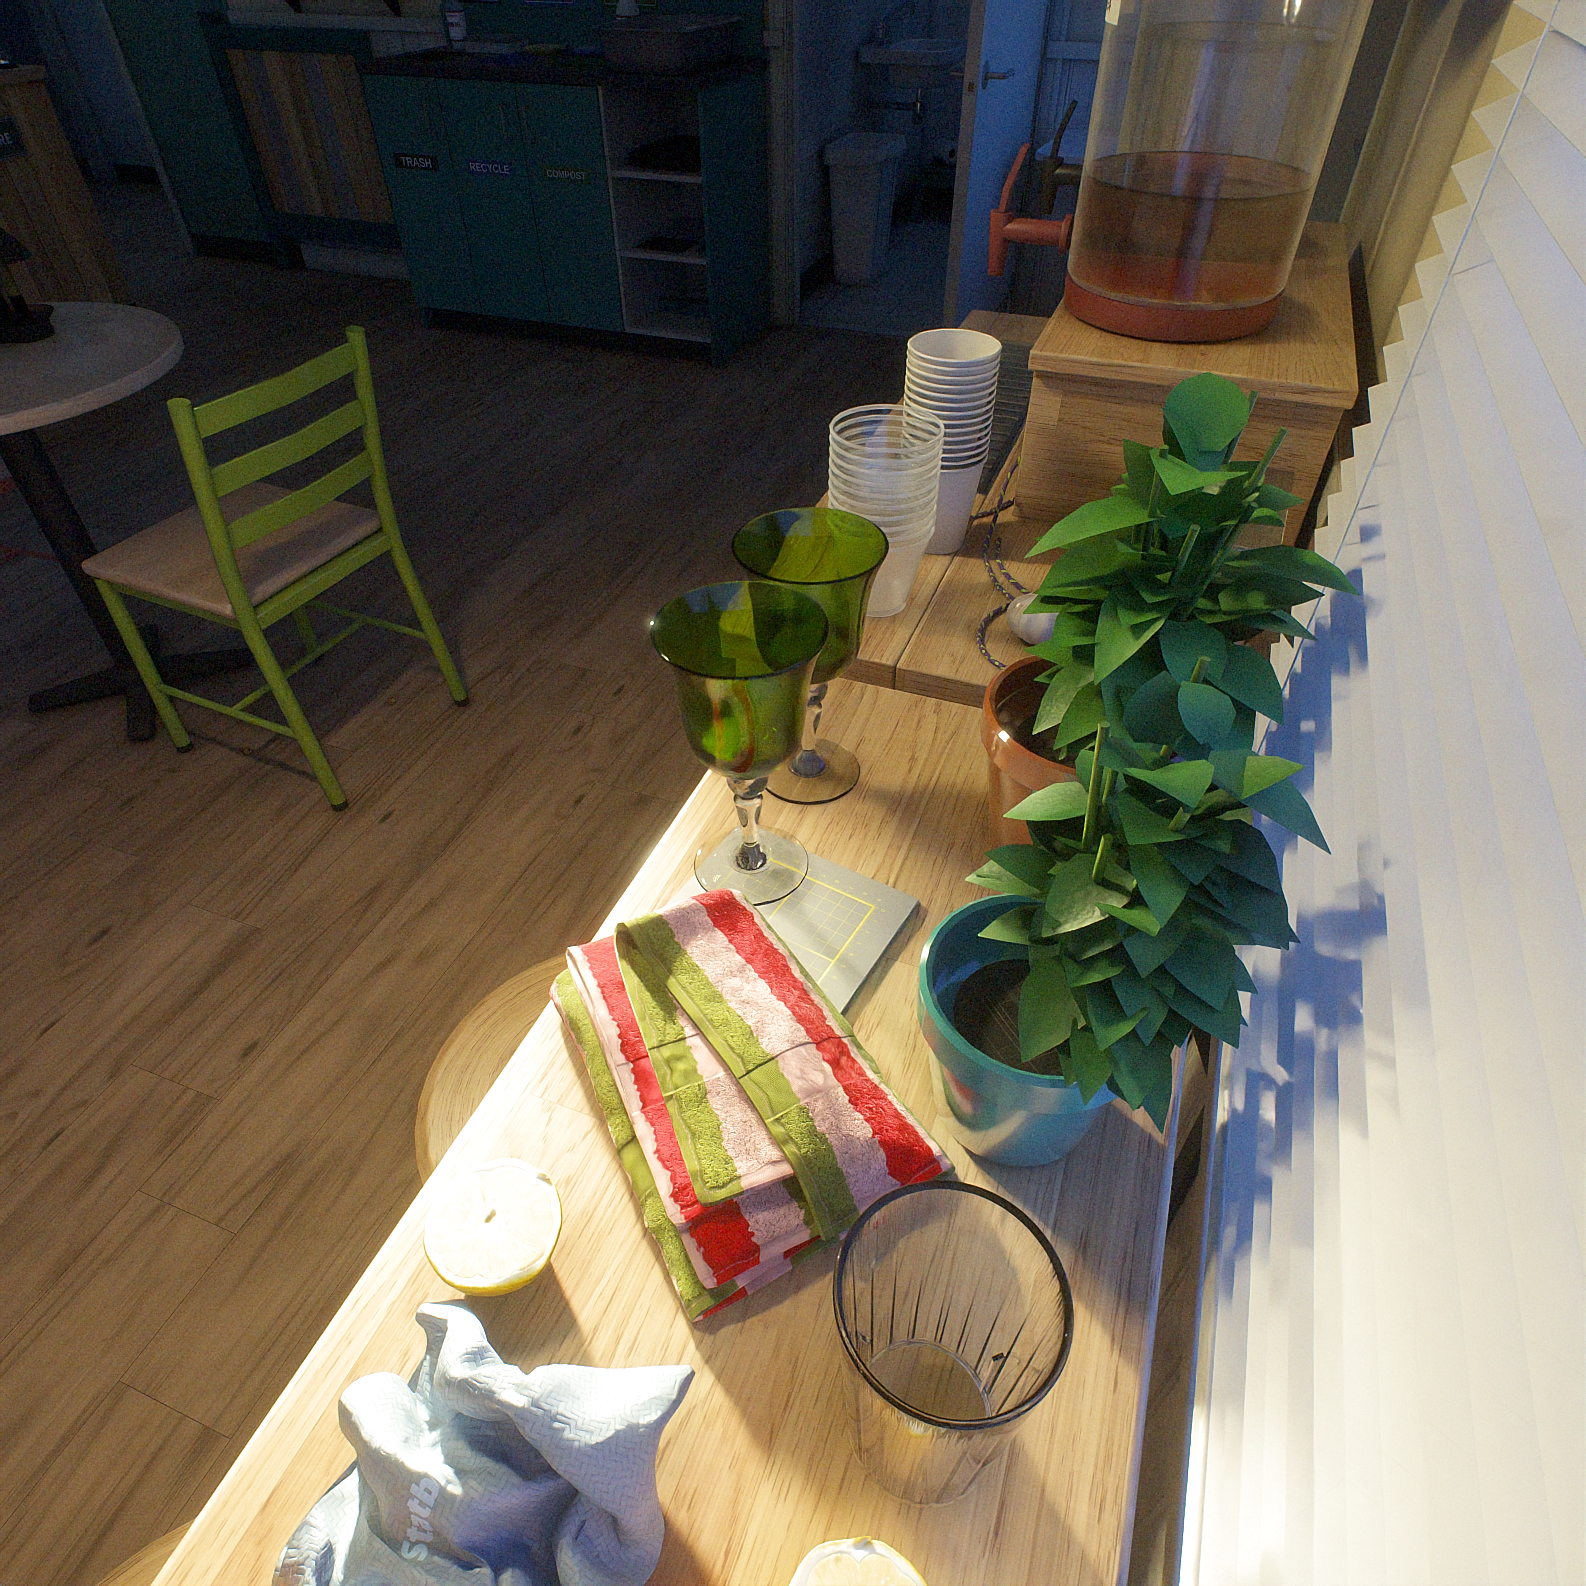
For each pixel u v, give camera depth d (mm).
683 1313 447
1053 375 939
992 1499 395
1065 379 937
